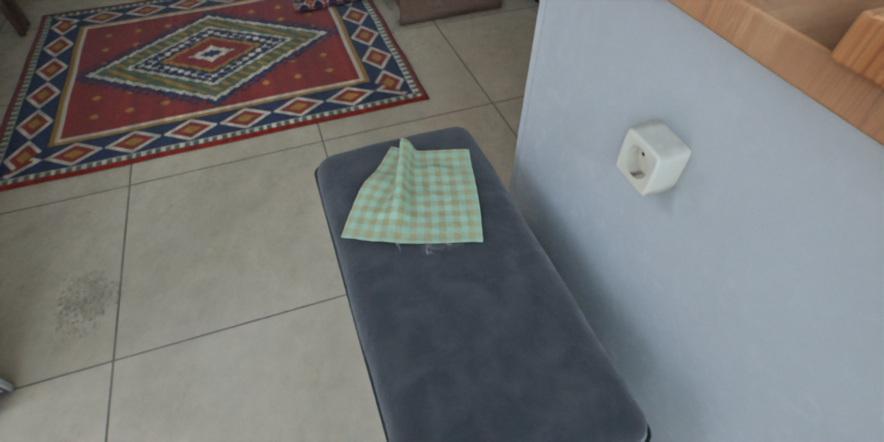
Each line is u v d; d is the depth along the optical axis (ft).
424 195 2.450
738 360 1.705
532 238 2.319
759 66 1.343
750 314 1.600
